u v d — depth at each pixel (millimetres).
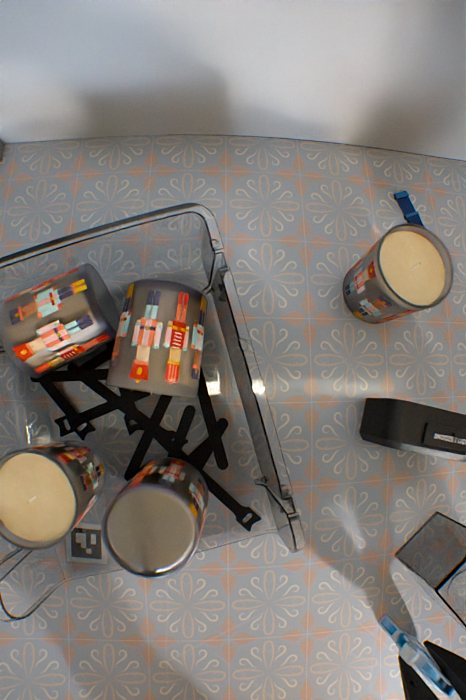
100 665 310
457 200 391
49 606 314
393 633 313
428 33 247
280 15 236
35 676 305
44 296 260
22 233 353
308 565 335
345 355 360
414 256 287
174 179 370
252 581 330
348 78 291
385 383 360
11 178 359
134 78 291
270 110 338
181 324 268
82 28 242
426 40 252
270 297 362
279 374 354
